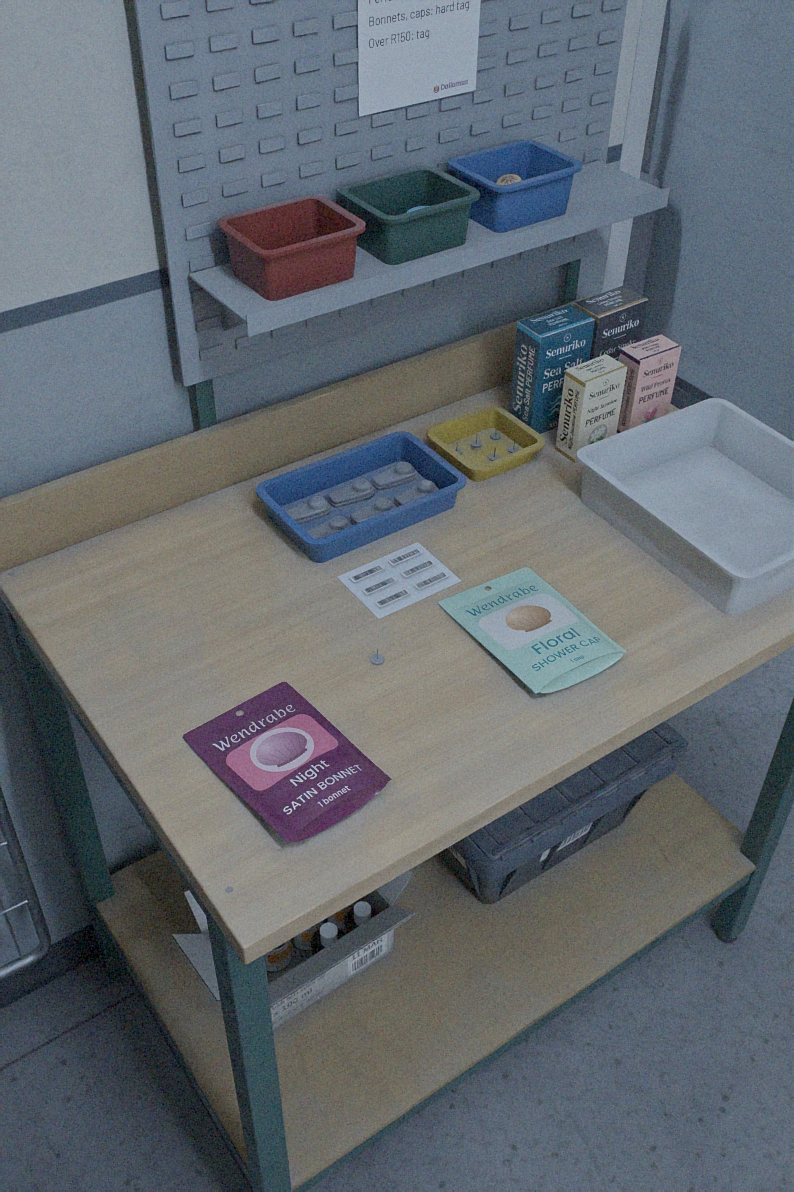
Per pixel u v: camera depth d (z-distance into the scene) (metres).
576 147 1.544
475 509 1.479
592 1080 1.836
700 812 1.942
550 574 1.383
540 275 1.687
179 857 1.077
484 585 1.364
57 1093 1.812
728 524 1.457
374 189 1.361
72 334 1.301
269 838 1.088
